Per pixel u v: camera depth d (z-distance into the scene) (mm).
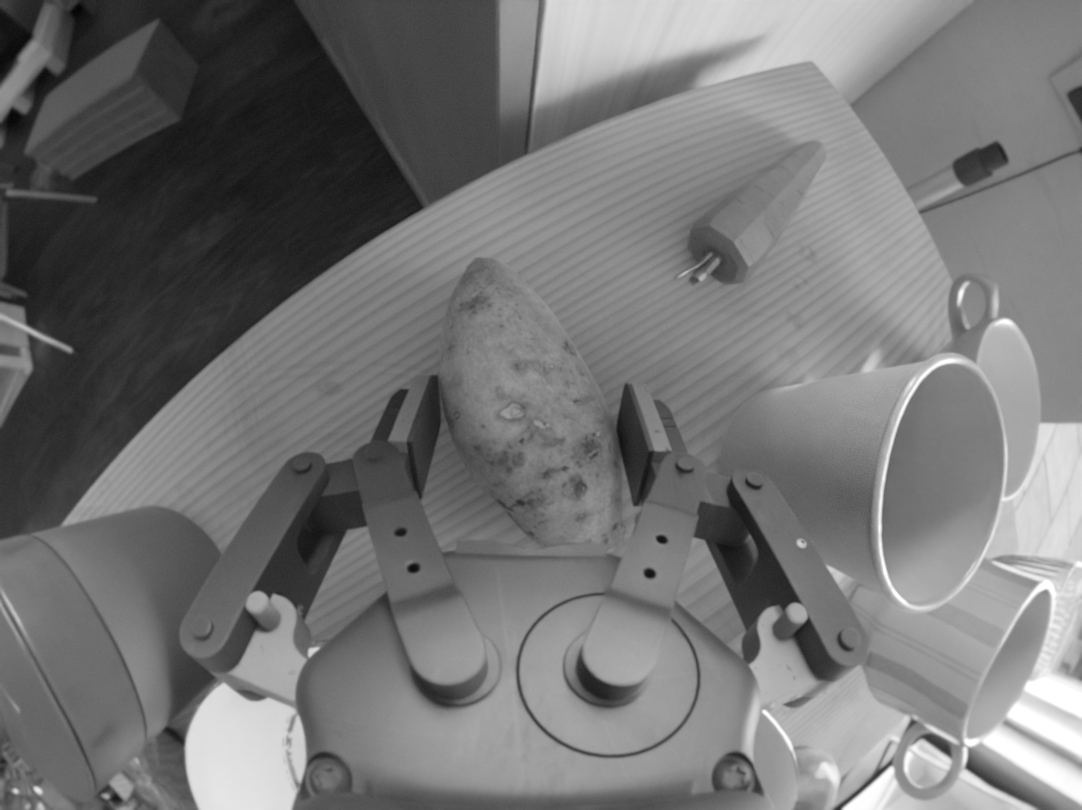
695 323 182
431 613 62
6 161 677
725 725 55
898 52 303
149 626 89
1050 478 1174
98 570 81
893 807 922
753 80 191
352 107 893
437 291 171
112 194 799
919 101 363
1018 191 299
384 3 230
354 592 164
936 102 340
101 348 798
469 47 155
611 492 138
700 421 181
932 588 93
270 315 163
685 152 184
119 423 804
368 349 168
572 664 64
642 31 162
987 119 284
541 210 176
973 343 143
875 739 193
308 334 165
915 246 200
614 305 178
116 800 374
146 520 122
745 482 104
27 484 731
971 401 99
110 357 803
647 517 87
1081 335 287
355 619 68
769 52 229
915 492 129
